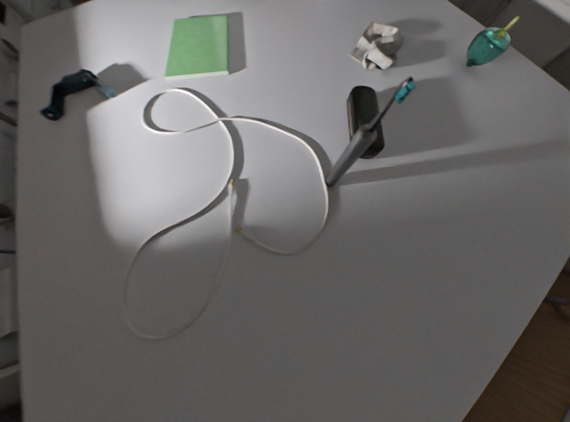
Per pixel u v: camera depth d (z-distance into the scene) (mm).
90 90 361
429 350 216
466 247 260
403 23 459
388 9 481
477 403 258
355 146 187
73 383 199
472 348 216
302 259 252
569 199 289
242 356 212
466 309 231
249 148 316
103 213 271
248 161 306
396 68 396
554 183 300
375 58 374
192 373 206
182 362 209
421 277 245
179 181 292
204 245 257
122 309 227
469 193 291
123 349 212
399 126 338
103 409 192
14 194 358
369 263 251
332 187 292
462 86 380
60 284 236
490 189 294
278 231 266
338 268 249
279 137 325
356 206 281
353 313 230
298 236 263
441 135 332
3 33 489
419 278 245
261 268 247
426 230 269
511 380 253
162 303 231
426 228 270
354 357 213
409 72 392
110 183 289
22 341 212
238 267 247
